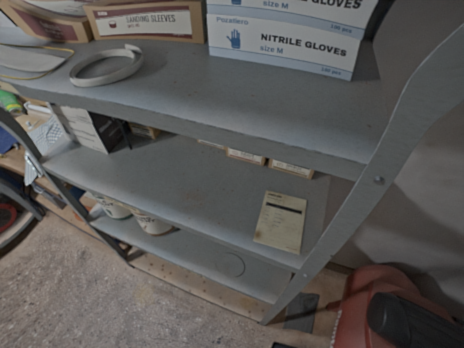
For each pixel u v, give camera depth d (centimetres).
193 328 128.4
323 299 134.8
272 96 32.3
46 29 53.6
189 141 76.9
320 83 34.1
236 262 91.1
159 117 31.6
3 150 112.1
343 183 90.6
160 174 68.5
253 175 66.9
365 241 111.9
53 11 53.6
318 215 58.2
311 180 65.1
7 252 158.3
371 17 46.1
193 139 77.5
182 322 130.6
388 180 23.8
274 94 32.6
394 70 53.4
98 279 146.7
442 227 84.3
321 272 145.5
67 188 96.8
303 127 28.0
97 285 144.0
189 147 75.2
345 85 33.8
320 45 32.6
